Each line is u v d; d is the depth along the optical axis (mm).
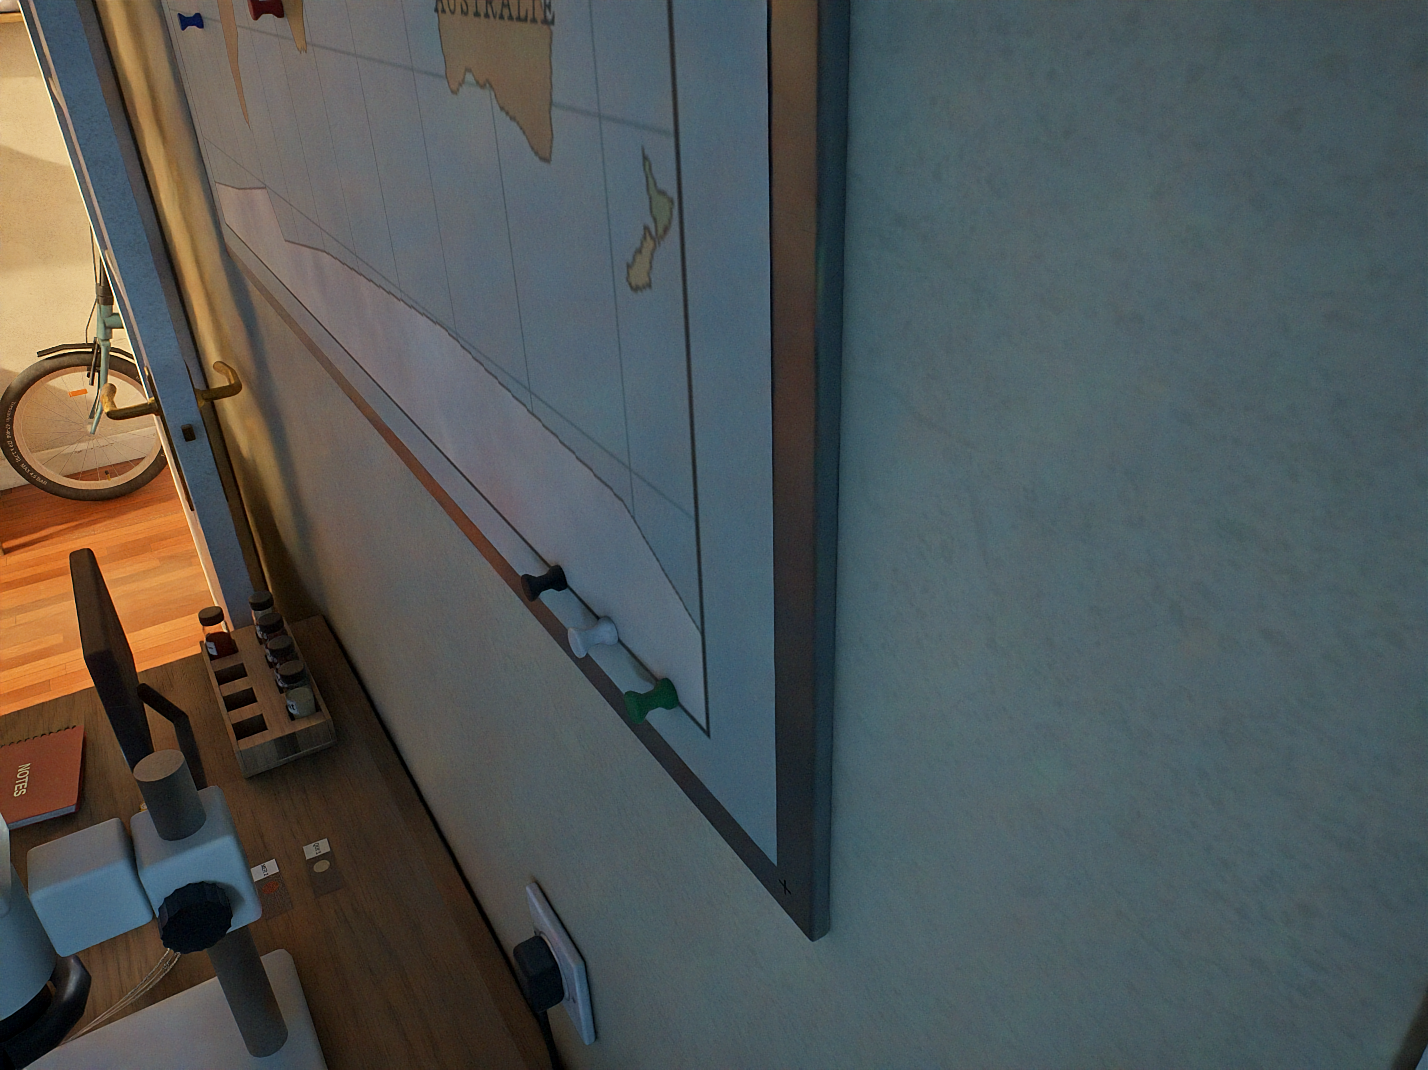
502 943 983
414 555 801
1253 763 188
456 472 583
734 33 243
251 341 1303
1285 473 166
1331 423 157
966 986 294
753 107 245
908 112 214
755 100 244
